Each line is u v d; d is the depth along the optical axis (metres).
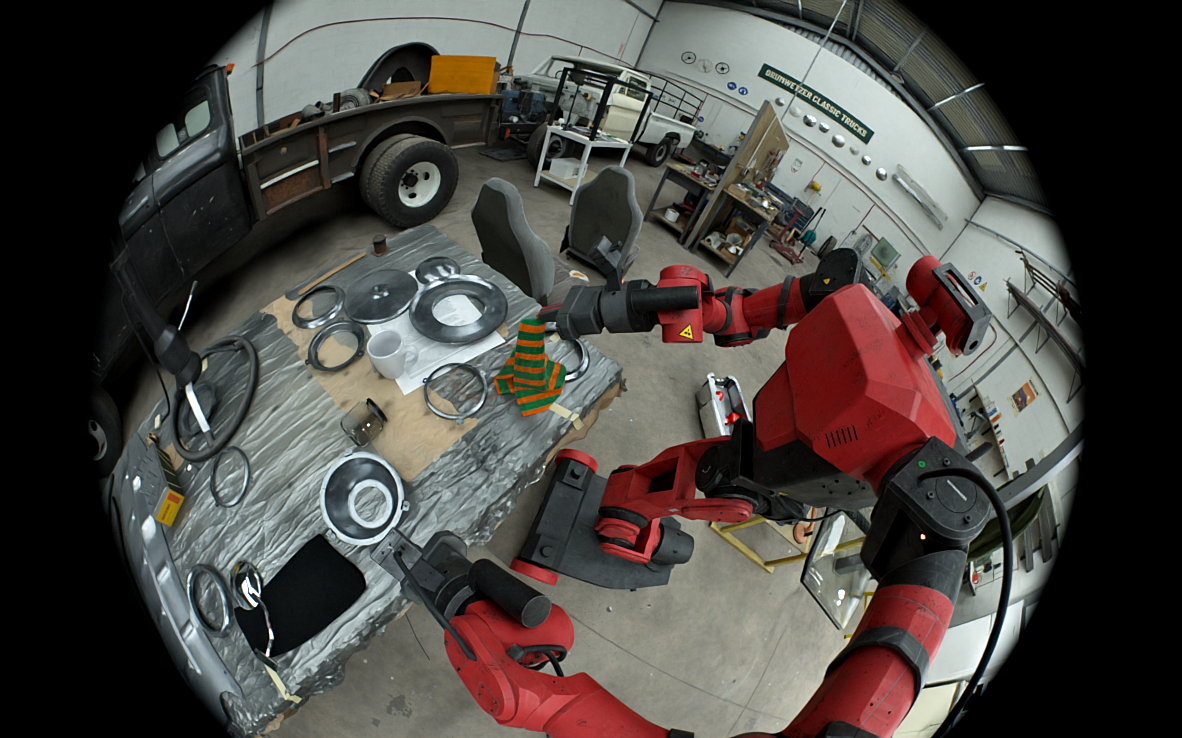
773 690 0.971
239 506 0.344
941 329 0.190
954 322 0.162
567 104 3.295
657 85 6.139
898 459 0.204
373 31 1.554
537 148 3.150
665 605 1.216
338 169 1.453
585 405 0.756
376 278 0.772
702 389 1.898
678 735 0.116
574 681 0.169
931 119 1.926
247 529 0.332
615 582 1.088
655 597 1.231
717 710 0.894
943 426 0.184
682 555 1.051
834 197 5.442
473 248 2.242
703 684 0.987
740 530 1.541
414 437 0.591
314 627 0.297
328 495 0.424
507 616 0.231
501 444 0.643
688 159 6.928
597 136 2.715
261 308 1.359
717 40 4.202
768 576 1.408
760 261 4.056
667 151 5.407
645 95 3.543
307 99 1.751
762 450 0.405
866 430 0.230
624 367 1.967
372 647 0.756
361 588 0.385
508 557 1.180
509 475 0.611
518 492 0.638
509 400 0.707
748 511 0.507
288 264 1.627
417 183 2.103
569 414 0.732
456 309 0.811
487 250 1.576
